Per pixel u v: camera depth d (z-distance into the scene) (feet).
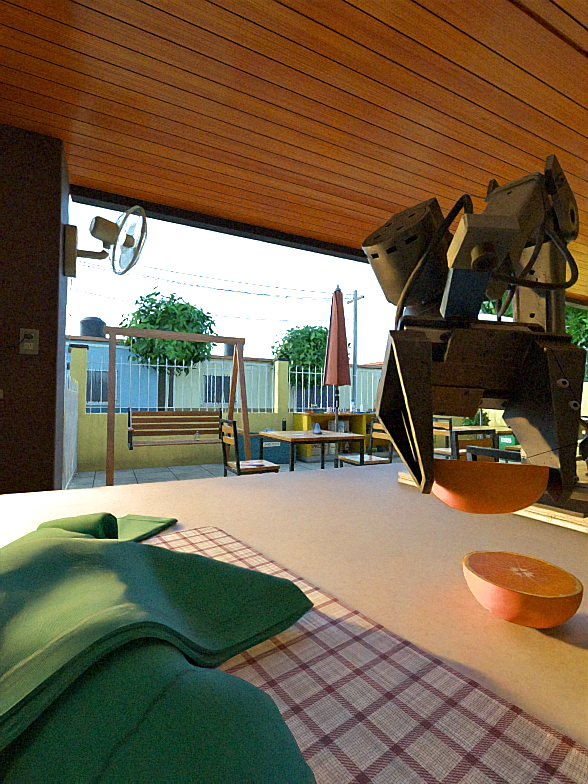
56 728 0.454
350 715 0.584
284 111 5.311
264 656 0.717
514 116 5.359
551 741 0.542
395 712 0.590
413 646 0.751
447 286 0.966
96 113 5.383
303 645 0.751
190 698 0.517
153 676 0.523
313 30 4.151
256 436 20.390
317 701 0.611
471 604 0.924
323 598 0.932
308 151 6.151
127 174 6.825
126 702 0.486
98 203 7.458
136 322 46.783
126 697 0.490
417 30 4.139
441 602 0.932
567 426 0.745
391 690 0.636
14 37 4.266
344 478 2.454
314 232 9.072
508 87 4.871
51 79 4.820
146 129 5.690
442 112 5.299
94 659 0.497
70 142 5.994
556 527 1.513
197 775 0.457
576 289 13.317
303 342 55.271
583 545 1.321
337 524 1.522
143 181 7.038
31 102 5.196
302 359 55.916
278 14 3.984
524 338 0.856
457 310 0.972
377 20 4.036
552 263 1.684
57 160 5.890
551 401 0.765
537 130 5.628
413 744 0.535
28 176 5.721
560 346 0.824
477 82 4.800
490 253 0.828
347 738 0.544
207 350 50.384
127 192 7.415
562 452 0.730
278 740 0.517
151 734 0.469
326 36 4.218
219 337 18.243
